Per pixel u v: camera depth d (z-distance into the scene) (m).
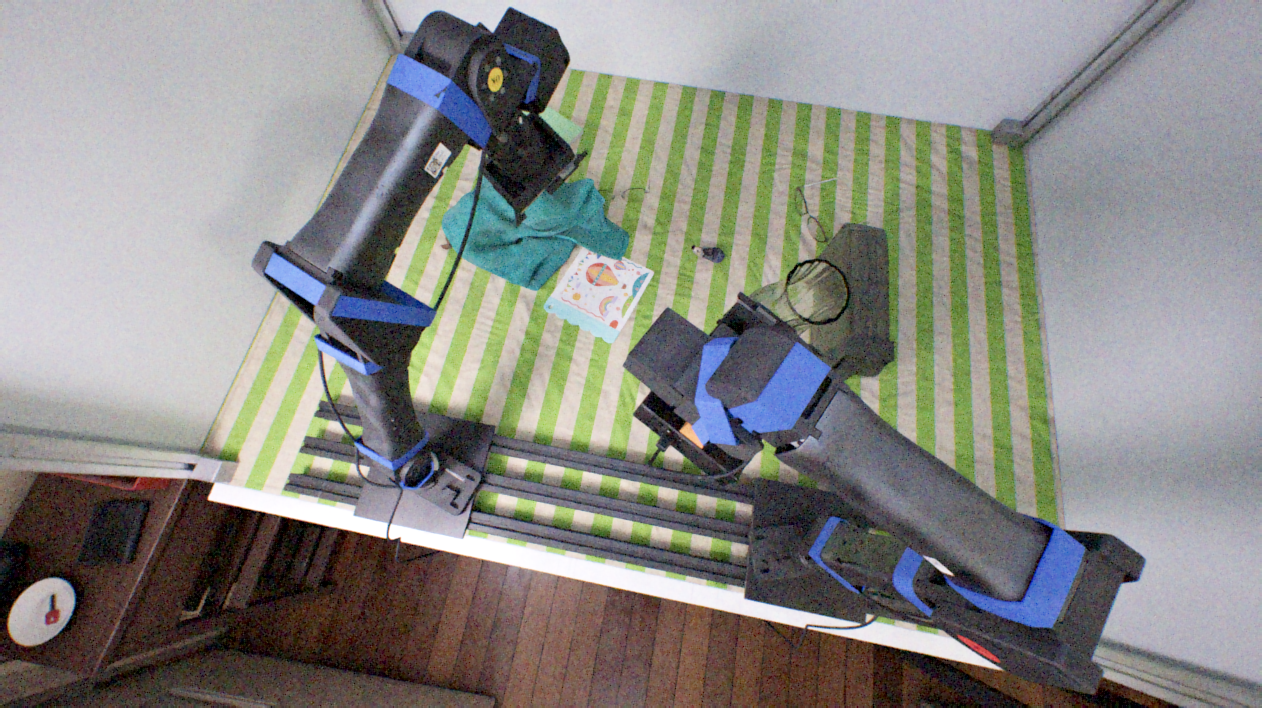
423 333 0.833
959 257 0.883
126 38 0.572
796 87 0.971
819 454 0.268
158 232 0.646
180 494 0.850
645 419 0.451
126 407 0.647
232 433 0.776
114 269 0.603
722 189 0.932
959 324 0.839
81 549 0.801
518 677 1.322
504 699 1.305
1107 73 0.793
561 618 1.370
